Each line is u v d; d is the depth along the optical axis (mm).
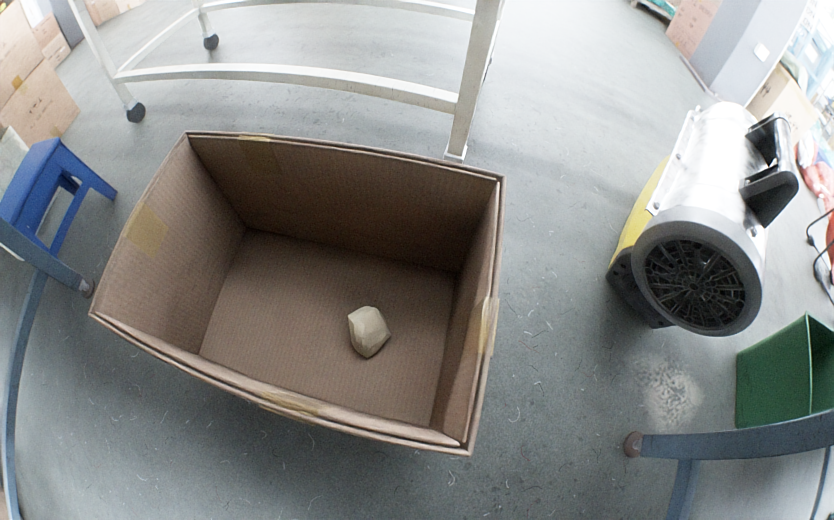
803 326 263
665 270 409
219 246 488
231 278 527
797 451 87
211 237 460
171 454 393
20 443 291
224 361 466
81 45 1393
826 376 255
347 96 743
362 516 385
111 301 262
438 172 324
